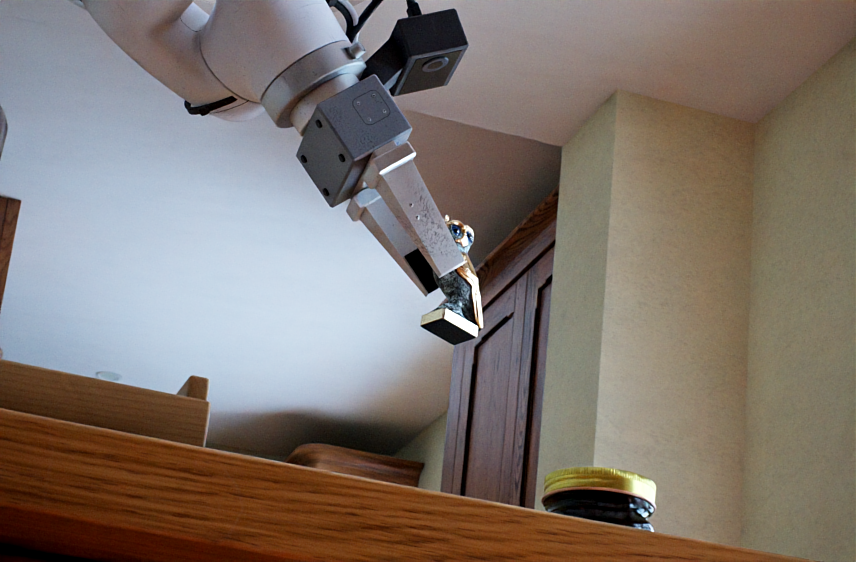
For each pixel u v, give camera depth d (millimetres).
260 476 859
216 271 5340
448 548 875
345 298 5432
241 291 5458
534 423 4352
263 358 5949
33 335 5961
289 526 855
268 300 5502
